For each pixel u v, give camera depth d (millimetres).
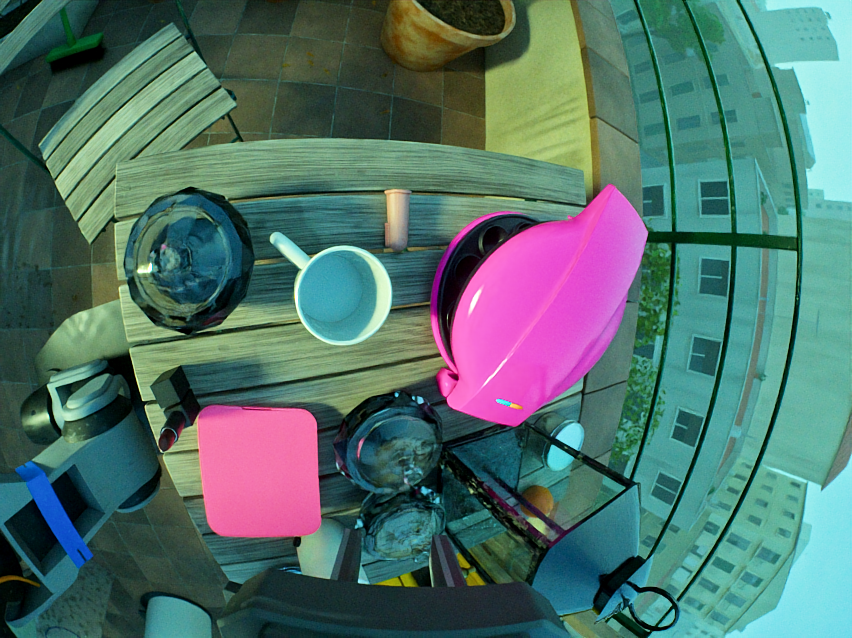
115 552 691
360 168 303
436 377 355
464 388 302
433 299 320
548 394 317
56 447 223
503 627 66
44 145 249
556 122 845
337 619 65
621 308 303
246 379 284
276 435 287
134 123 351
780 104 293
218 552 280
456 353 287
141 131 359
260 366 289
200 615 817
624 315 831
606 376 831
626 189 773
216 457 256
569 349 289
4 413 440
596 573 197
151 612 655
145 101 348
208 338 264
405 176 325
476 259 330
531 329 268
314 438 304
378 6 892
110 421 293
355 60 911
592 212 253
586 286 262
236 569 292
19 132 355
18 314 494
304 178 282
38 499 133
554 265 253
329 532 312
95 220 348
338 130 940
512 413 318
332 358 320
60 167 285
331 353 319
